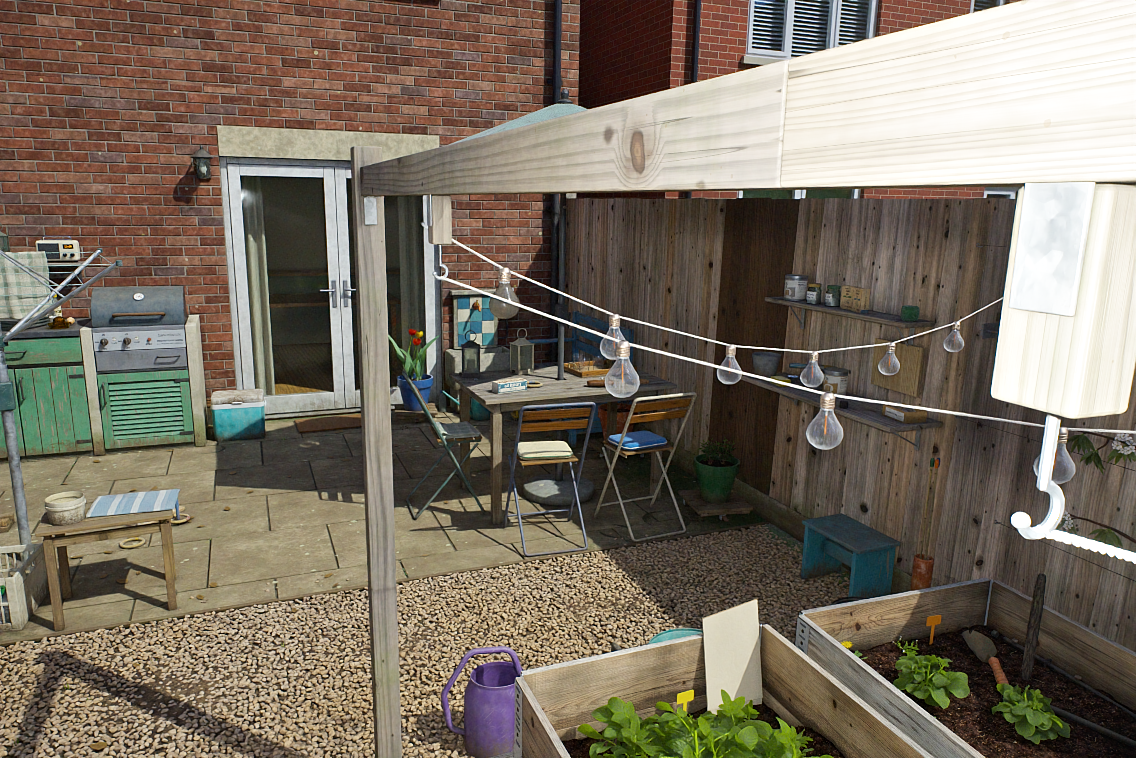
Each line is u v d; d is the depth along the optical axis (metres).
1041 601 2.353
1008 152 0.321
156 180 5.947
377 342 2.084
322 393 6.775
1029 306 0.321
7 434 3.843
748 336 4.722
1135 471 2.695
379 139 6.471
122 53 5.706
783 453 4.493
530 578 3.903
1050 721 2.114
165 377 5.693
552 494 4.862
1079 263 0.301
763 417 4.642
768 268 4.505
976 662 2.524
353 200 2.028
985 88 0.329
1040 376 0.321
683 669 2.328
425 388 6.576
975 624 2.740
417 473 5.382
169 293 5.733
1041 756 2.095
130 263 5.997
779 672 2.335
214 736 2.734
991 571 3.263
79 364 5.496
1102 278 0.298
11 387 3.804
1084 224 0.298
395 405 6.796
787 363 4.395
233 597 3.670
